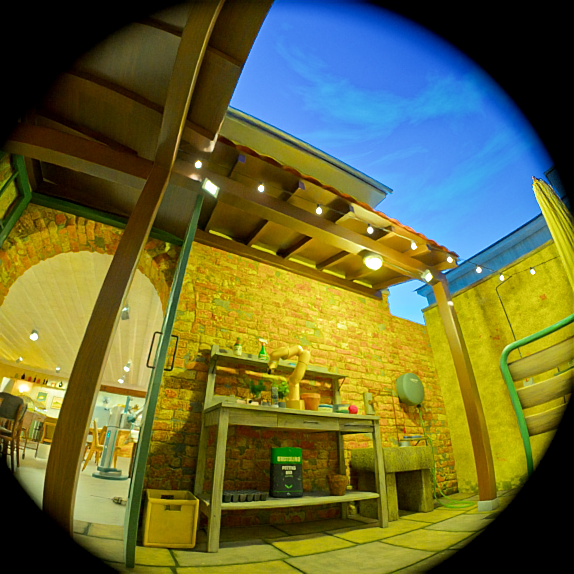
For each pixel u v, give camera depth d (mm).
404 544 1414
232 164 2045
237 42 1322
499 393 2957
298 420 1952
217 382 2363
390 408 3108
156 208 1660
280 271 3290
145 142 1938
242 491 1801
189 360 2351
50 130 1524
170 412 2089
